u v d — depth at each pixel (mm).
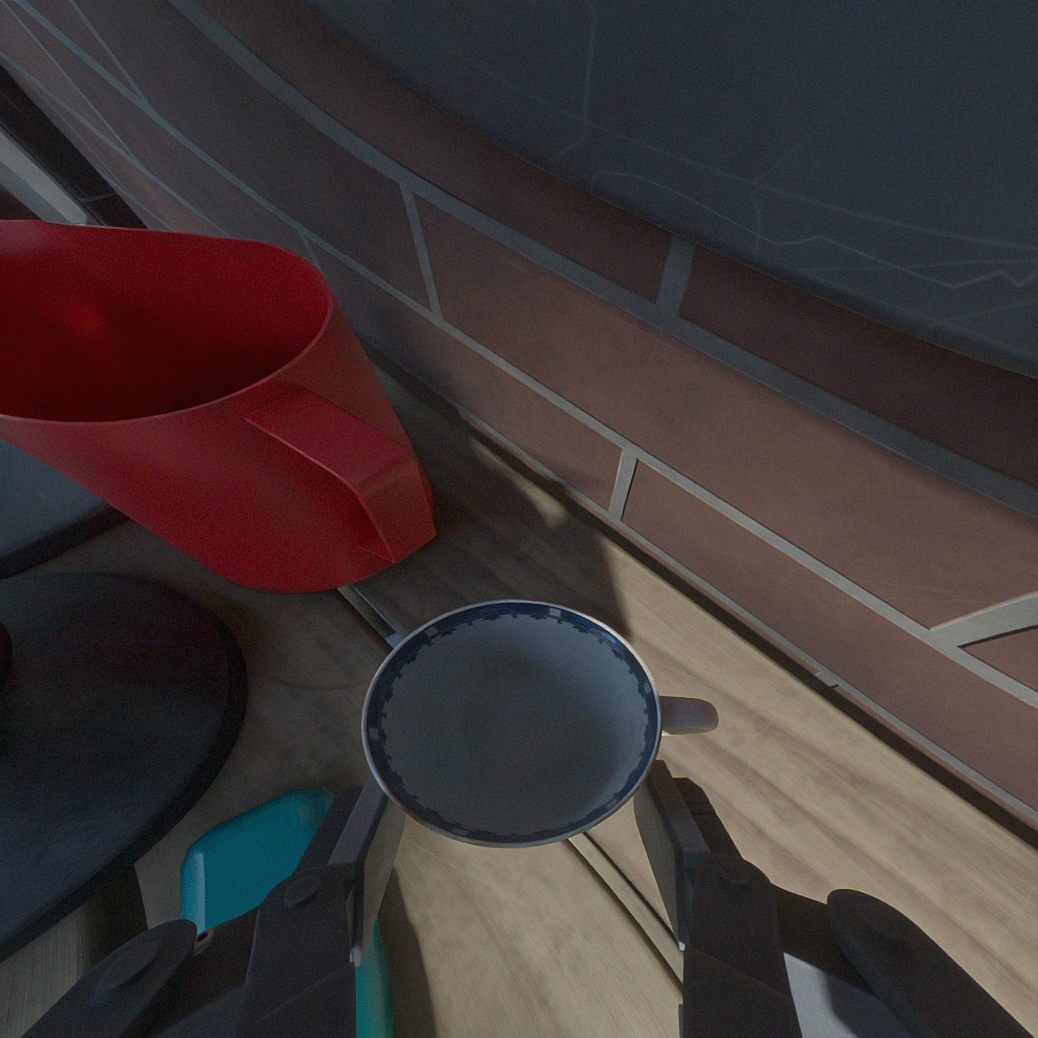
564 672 188
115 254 162
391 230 217
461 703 186
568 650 178
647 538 243
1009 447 106
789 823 174
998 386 100
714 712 143
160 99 304
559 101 78
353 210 229
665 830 121
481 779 173
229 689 188
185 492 143
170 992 99
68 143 164
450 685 183
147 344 189
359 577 213
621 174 77
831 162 60
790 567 182
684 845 117
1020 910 167
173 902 170
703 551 215
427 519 161
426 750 169
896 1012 96
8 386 156
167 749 172
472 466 256
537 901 165
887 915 103
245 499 150
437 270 212
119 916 176
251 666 206
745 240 70
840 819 175
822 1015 101
